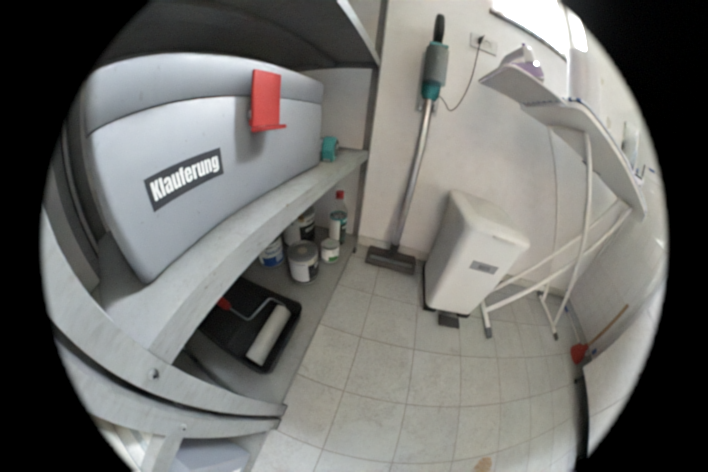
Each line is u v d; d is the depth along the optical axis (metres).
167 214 0.099
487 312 0.667
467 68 0.371
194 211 0.129
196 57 0.054
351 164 0.454
